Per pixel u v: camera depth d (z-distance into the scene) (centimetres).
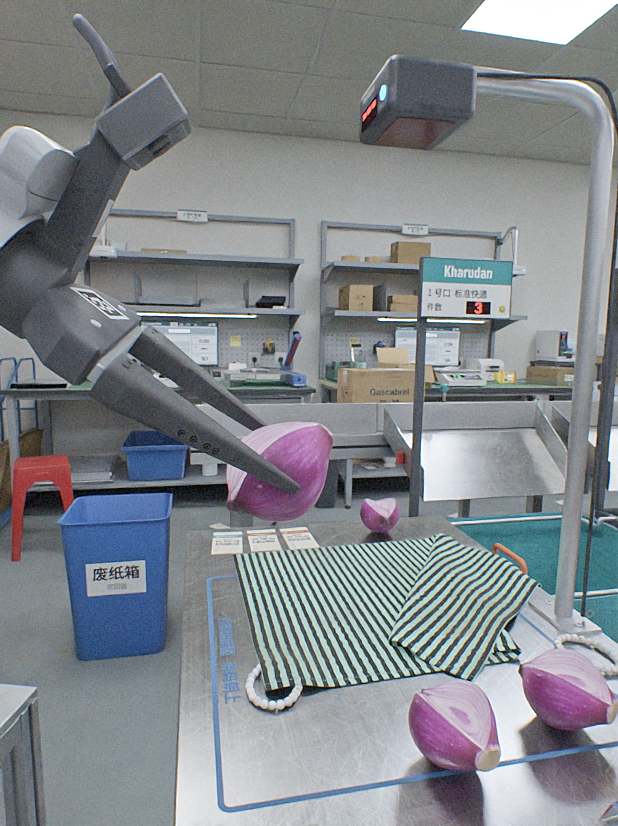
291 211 388.4
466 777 41.8
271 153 379.9
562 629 63.0
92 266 365.7
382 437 171.4
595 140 58.3
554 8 229.9
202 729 46.6
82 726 148.2
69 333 24.8
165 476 333.3
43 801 81.4
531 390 357.5
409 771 42.3
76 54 274.0
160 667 175.6
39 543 279.6
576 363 61.9
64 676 170.1
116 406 25.4
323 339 400.2
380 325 414.5
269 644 59.5
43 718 151.0
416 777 41.7
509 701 50.8
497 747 39.4
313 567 80.0
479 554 85.8
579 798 39.9
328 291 402.3
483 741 39.6
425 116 50.1
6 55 275.5
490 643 59.4
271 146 379.3
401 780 41.4
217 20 243.3
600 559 148.5
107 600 175.7
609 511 163.2
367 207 399.6
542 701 45.3
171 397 27.3
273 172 382.0
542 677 45.7
